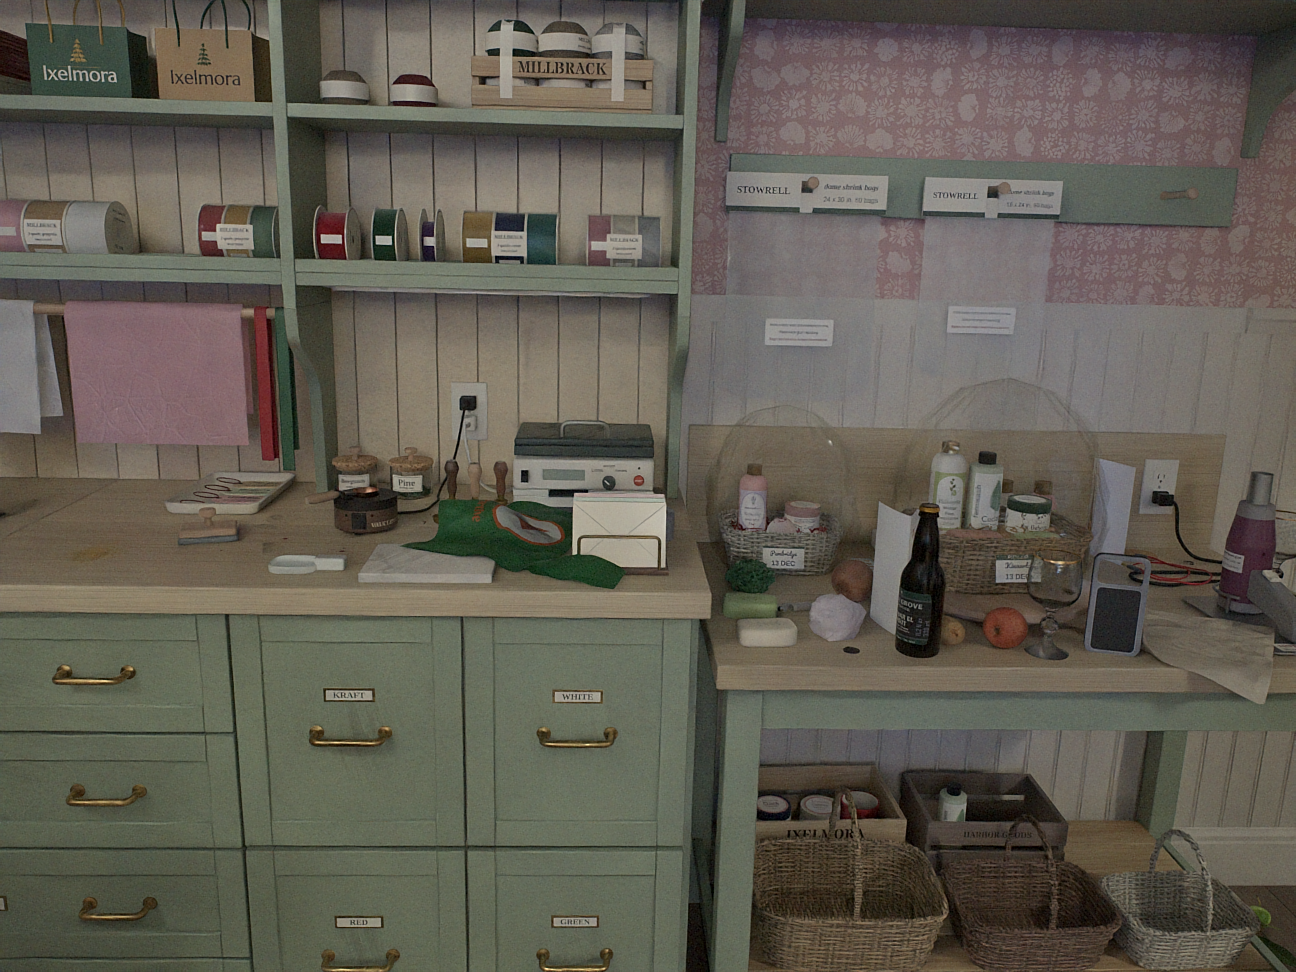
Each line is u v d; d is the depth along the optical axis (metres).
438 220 1.786
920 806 2.092
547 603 1.471
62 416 2.015
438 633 1.500
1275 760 2.301
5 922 1.586
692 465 2.082
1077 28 1.925
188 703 1.516
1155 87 1.967
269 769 1.545
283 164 1.702
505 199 1.954
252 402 1.870
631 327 2.018
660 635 1.514
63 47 1.715
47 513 1.795
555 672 1.527
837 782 2.230
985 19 1.870
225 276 1.742
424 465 1.943
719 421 2.079
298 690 1.518
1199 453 2.117
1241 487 2.153
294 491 1.990
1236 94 1.976
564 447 1.850
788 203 1.926
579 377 2.036
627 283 1.770
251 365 2.006
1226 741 2.286
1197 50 1.955
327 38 1.878
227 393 1.831
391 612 1.465
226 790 1.544
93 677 1.502
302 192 1.780
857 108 1.956
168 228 1.943
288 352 1.824
